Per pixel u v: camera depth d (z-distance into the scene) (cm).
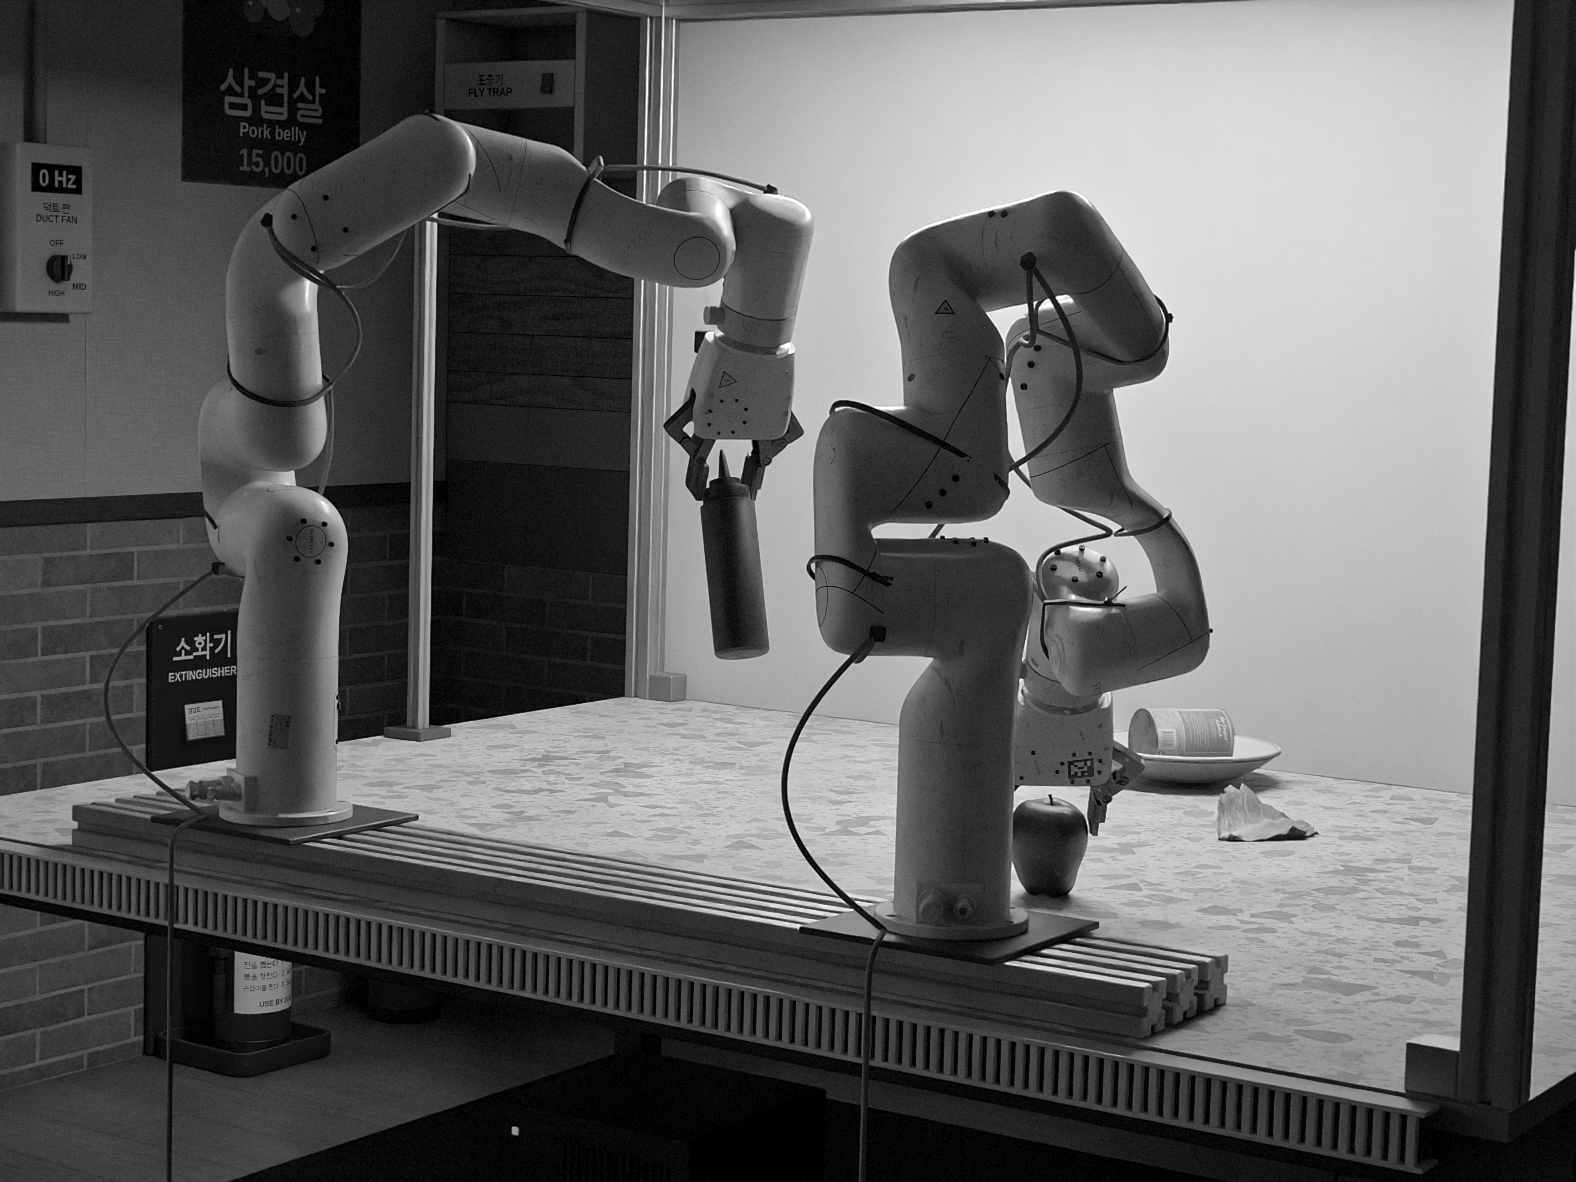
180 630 478.5
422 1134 358.8
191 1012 487.3
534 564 520.9
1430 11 331.8
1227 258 347.8
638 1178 307.9
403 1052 488.3
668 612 397.6
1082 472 242.6
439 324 527.5
